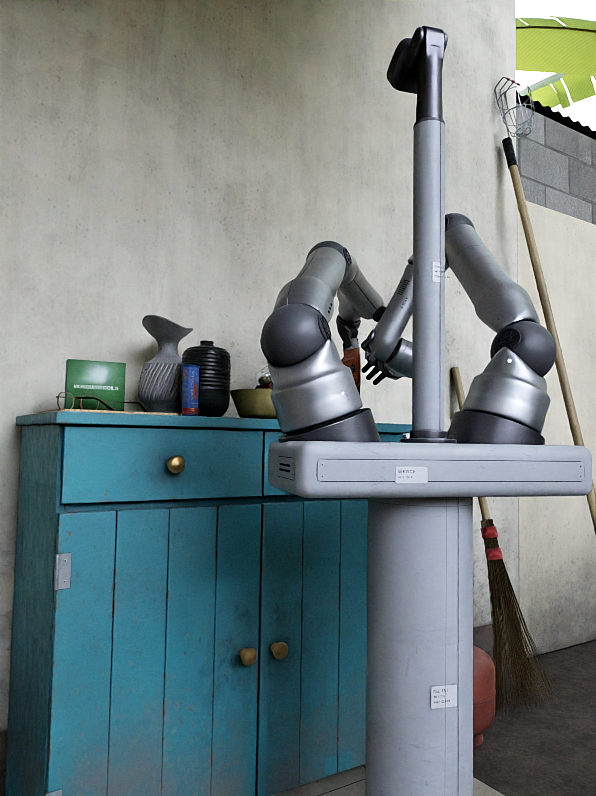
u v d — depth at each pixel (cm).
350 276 137.7
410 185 217.1
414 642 94.3
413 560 95.1
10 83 147.5
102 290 157.1
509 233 245.2
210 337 172.8
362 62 207.6
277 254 186.0
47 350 149.3
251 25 184.7
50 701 107.2
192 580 121.6
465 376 227.9
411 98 219.3
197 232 172.1
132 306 161.2
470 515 99.1
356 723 141.6
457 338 226.5
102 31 160.1
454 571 95.6
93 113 157.9
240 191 180.1
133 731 114.1
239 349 177.6
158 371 147.0
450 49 231.4
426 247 101.0
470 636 97.9
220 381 139.2
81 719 109.3
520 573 239.6
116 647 113.1
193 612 121.5
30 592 124.9
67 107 154.5
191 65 173.4
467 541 97.8
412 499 95.8
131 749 113.7
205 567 123.2
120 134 161.5
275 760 129.8
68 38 155.4
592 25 363.4
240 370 177.5
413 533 95.4
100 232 157.5
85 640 110.2
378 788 96.2
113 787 111.6
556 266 260.9
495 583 200.0
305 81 194.5
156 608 117.5
